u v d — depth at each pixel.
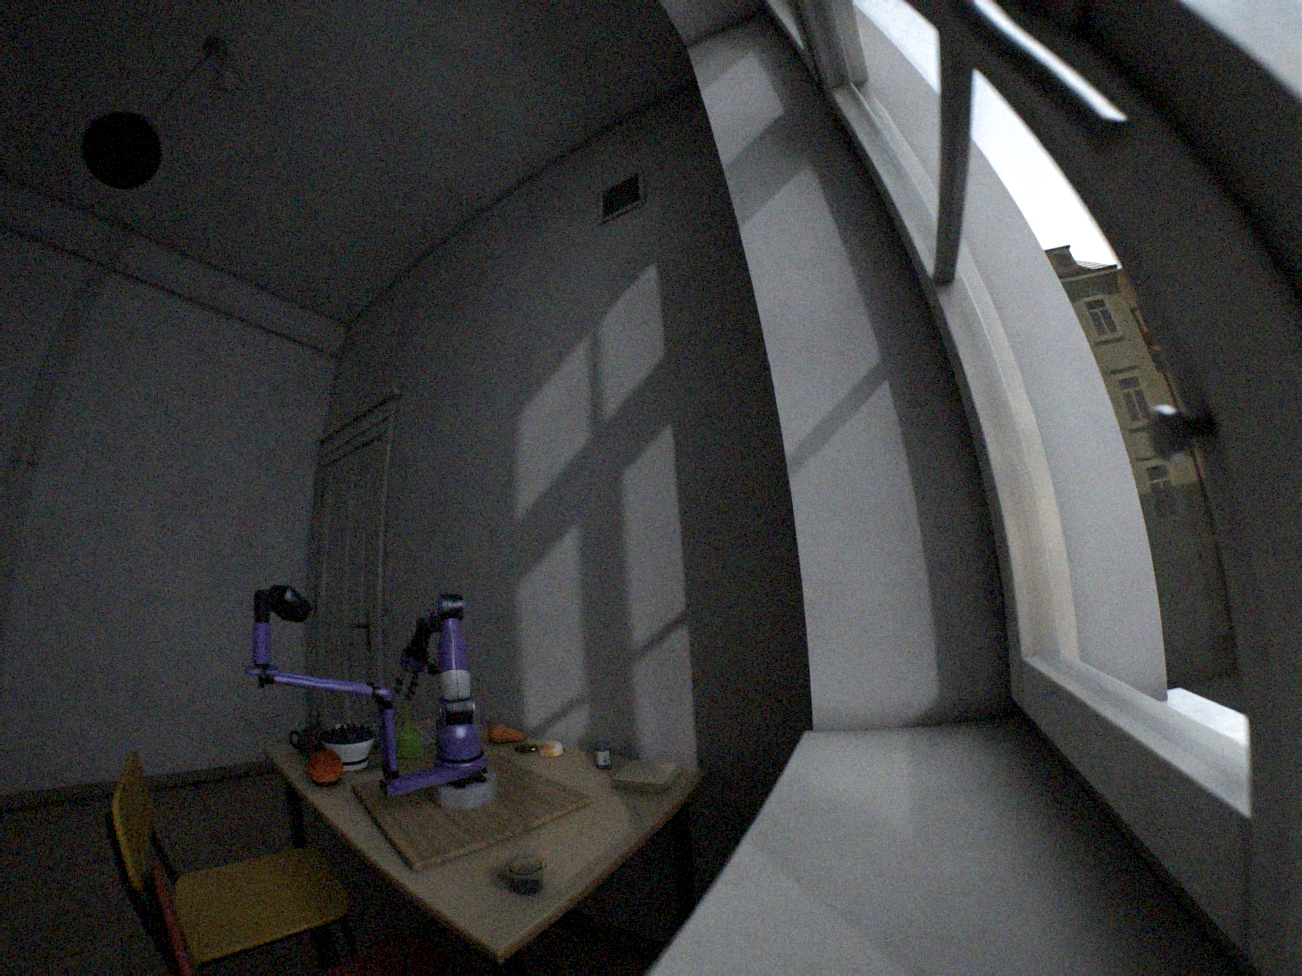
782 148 0.844
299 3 0.902
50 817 0.736
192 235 1.744
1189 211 0.079
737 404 1.160
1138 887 0.122
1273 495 0.068
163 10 0.700
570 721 1.209
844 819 0.324
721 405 1.184
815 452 0.688
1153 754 0.137
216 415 2.047
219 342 2.086
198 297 1.928
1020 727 0.404
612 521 1.284
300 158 1.567
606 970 0.824
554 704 1.252
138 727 1.276
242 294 2.235
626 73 1.507
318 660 2.233
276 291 2.444
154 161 0.782
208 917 0.428
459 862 0.533
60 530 1.163
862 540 0.622
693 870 0.911
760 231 0.828
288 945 0.692
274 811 1.422
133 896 0.310
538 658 1.320
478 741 0.806
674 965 0.175
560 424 1.476
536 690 1.298
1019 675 0.400
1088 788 0.233
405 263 2.503
